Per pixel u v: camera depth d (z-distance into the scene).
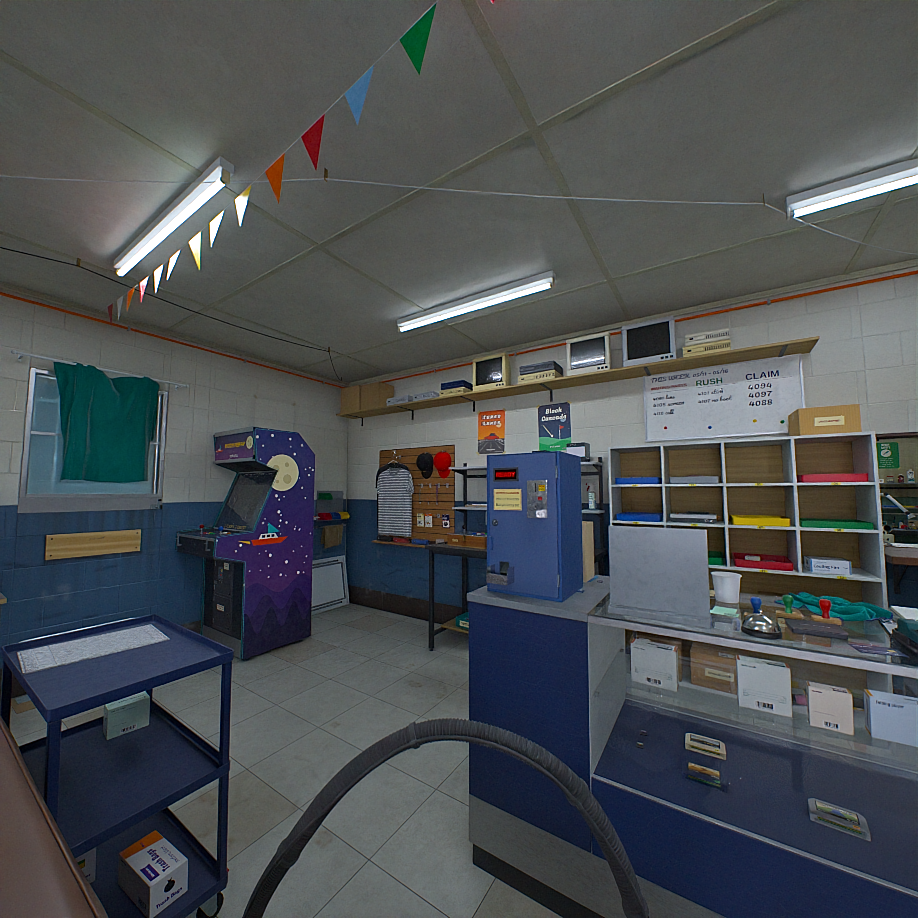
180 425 3.215
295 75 1.205
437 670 2.811
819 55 1.130
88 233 1.944
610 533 1.209
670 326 2.604
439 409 3.966
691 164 1.538
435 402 3.787
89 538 2.688
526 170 1.578
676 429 2.766
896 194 1.661
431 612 3.167
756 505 2.485
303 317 2.933
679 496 2.730
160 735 1.339
